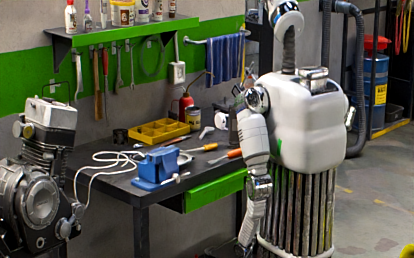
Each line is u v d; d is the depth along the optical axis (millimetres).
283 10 3310
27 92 3337
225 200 4662
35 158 2959
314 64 7005
